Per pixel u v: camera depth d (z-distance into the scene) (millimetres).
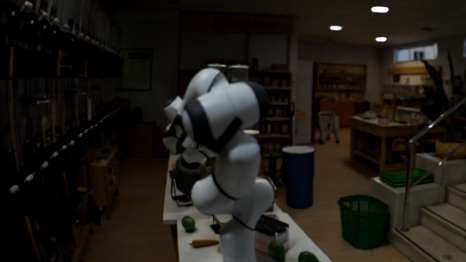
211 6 5464
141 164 4746
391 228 2956
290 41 6628
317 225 3321
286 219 1537
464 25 6819
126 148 5012
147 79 5530
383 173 3279
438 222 2744
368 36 9297
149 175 4258
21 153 985
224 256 869
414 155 5279
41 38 1155
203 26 5913
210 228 1317
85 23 2199
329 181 4988
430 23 6873
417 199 3001
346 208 2879
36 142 1127
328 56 11524
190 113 641
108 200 2539
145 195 3449
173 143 914
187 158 1155
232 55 6227
